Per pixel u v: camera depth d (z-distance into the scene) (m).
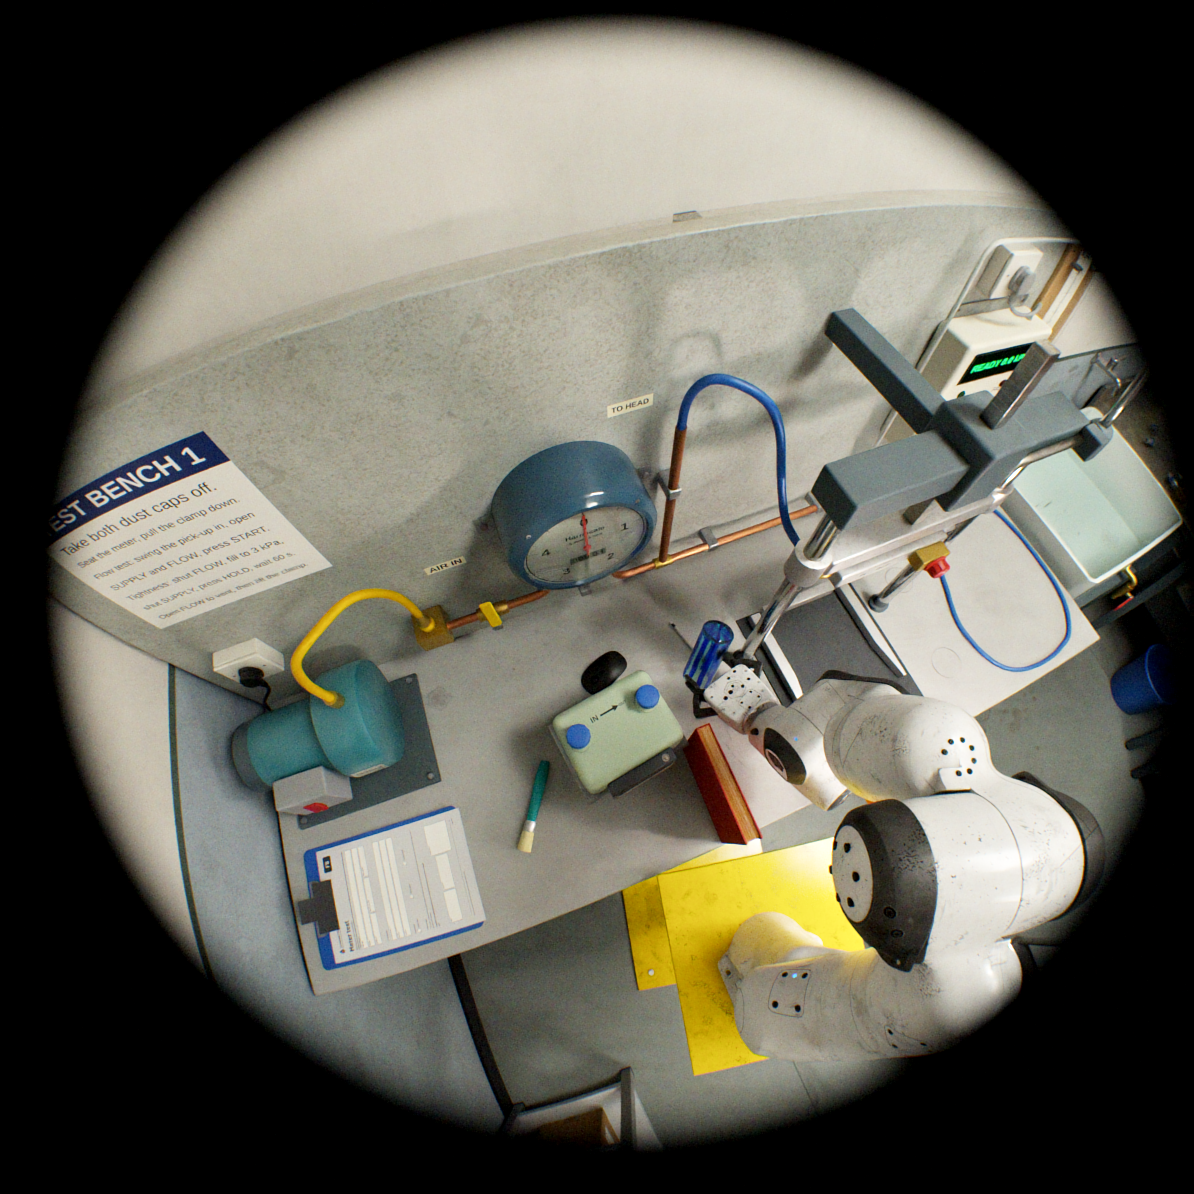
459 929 0.841
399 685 1.045
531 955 1.542
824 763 0.692
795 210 0.541
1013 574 1.173
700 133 0.475
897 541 0.696
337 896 0.859
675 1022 1.445
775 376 0.765
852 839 0.338
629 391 0.681
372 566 0.787
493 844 0.913
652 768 0.806
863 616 1.093
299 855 0.895
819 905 0.835
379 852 0.899
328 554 0.723
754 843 1.690
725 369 0.713
